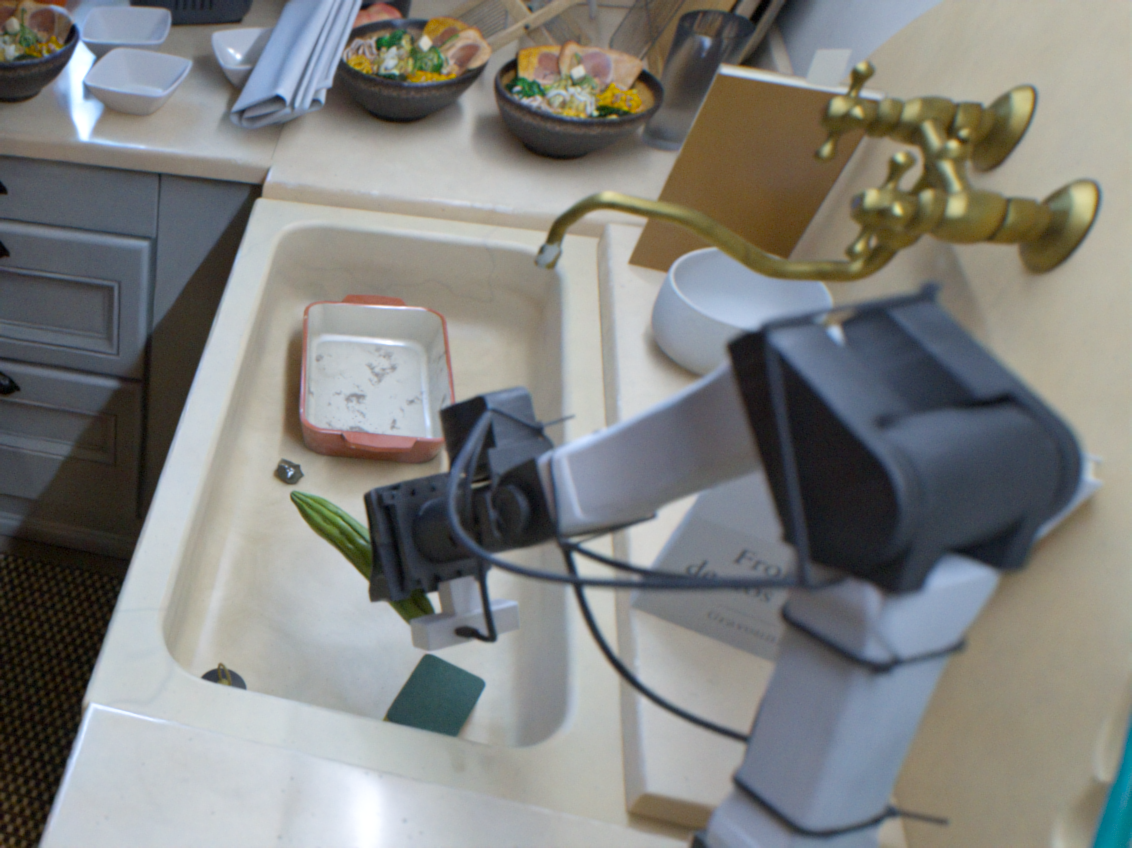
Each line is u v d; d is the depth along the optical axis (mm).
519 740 920
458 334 1334
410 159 1341
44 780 1782
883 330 460
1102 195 656
